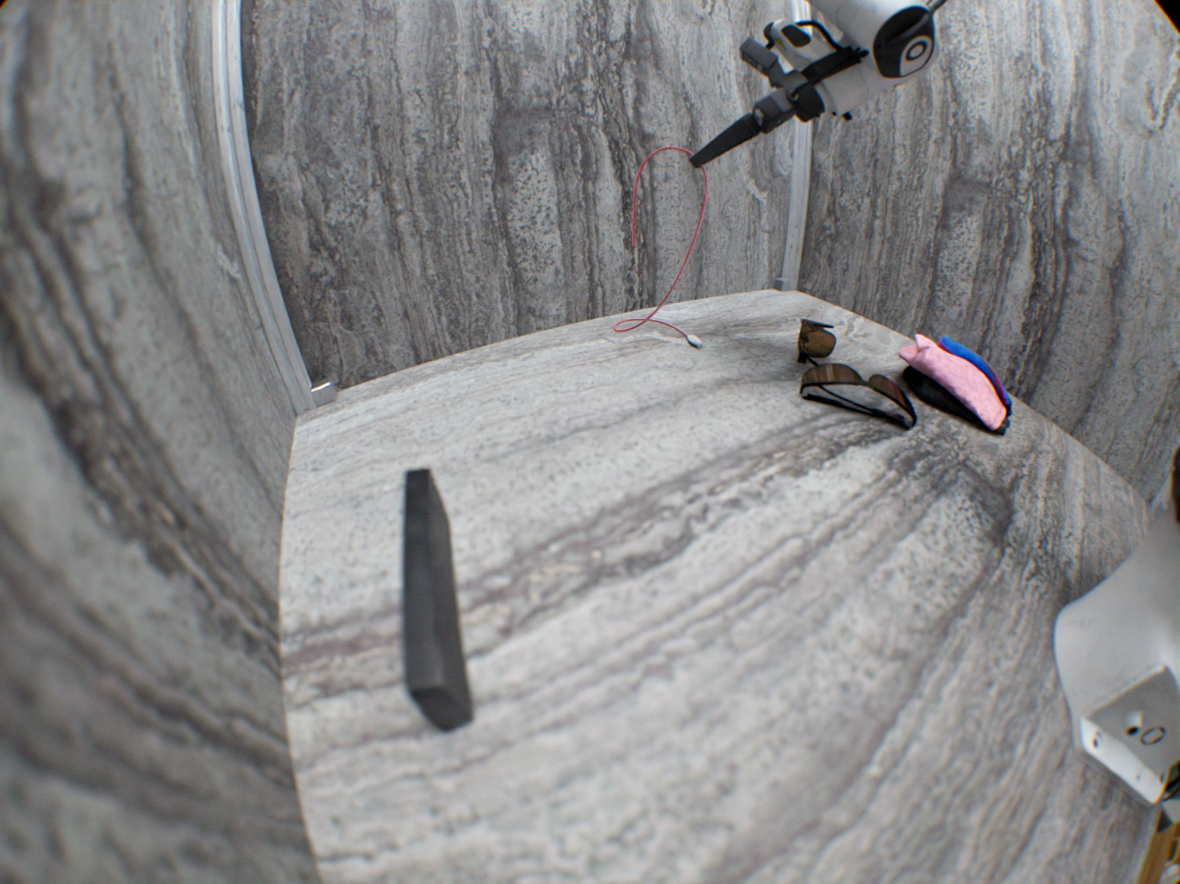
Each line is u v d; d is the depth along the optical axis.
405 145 0.377
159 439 0.146
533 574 0.267
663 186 0.571
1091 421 0.307
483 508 0.319
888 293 0.624
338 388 0.504
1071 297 0.288
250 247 0.331
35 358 0.053
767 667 0.202
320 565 0.272
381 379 0.524
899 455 0.344
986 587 0.209
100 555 0.081
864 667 0.189
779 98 0.284
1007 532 0.244
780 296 0.778
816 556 0.261
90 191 0.070
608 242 0.588
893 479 0.317
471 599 0.252
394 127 0.356
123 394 0.116
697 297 0.735
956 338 0.525
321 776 0.151
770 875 0.110
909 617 0.208
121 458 0.109
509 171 0.458
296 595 0.249
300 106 0.282
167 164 0.144
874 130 0.479
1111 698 0.071
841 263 0.693
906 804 0.117
